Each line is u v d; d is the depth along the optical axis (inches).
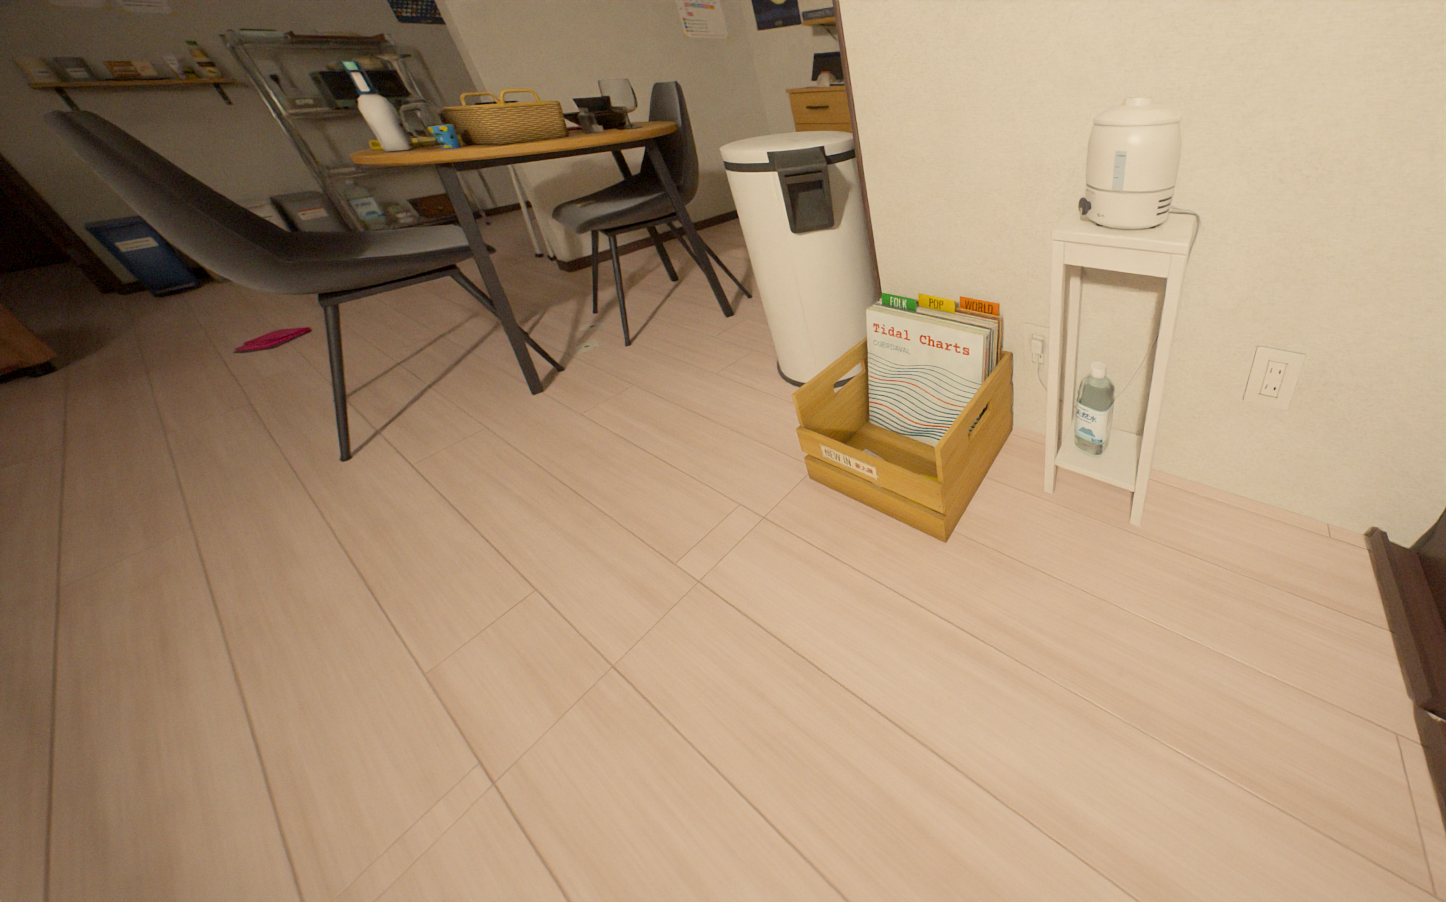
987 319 39.70
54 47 86.66
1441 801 21.31
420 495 41.68
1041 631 28.70
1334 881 19.43
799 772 23.46
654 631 30.01
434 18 127.03
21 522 41.49
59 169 88.69
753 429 47.15
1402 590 27.87
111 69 89.15
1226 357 32.73
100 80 88.76
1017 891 19.67
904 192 40.36
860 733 24.72
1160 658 27.05
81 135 34.65
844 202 46.23
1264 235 28.48
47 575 36.39
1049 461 36.42
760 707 26.01
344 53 115.08
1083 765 23.10
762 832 21.65
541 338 67.82
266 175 108.25
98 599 34.28
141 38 93.43
